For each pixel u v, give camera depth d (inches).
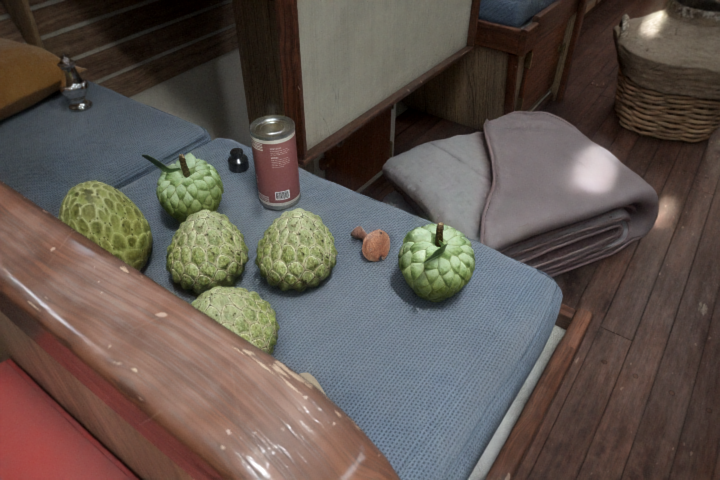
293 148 26.72
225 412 6.30
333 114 42.58
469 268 21.73
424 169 50.97
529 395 24.82
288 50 35.26
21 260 8.29
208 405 6.37
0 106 33.87
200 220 22.51
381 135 58.97
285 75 36.67
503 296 23.75
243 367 6.80
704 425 40.02
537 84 72.23
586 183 48.55
